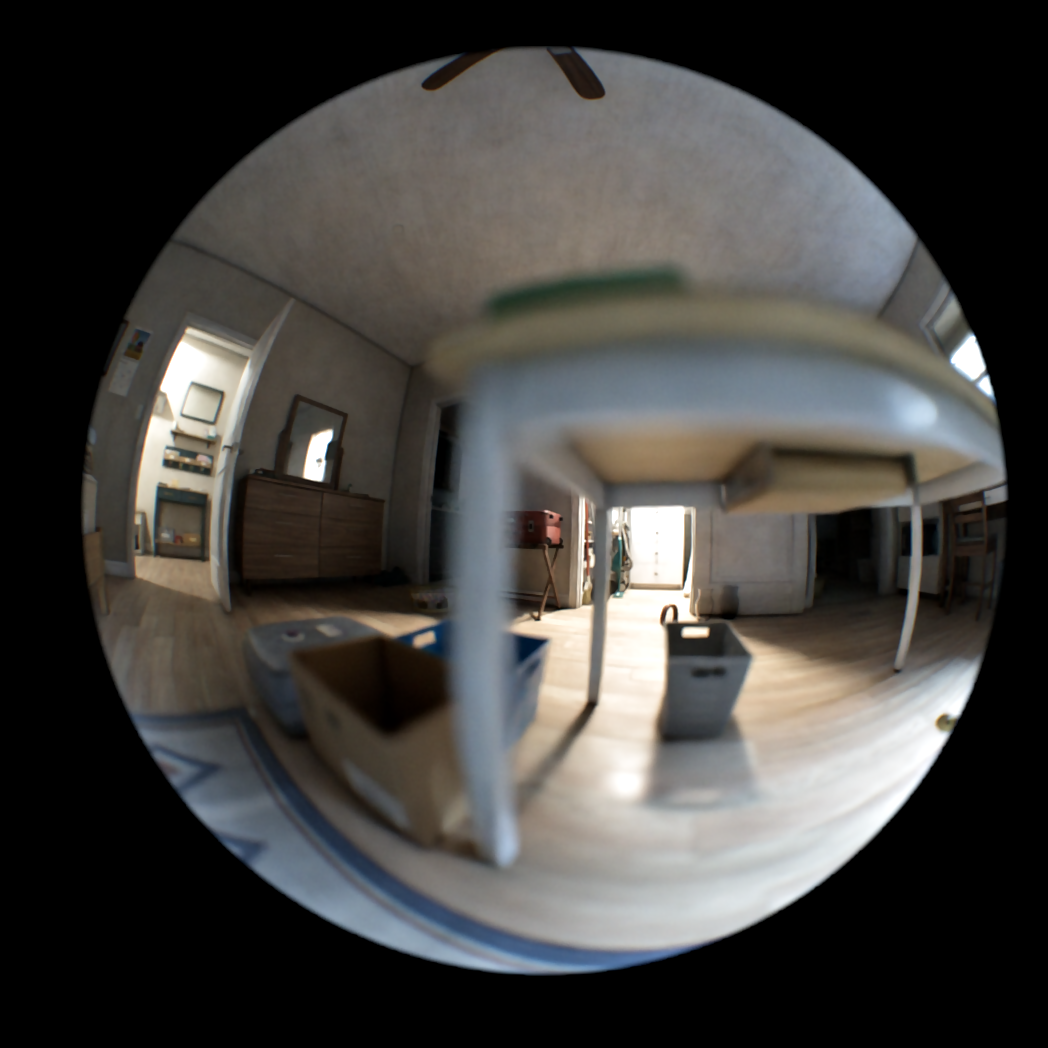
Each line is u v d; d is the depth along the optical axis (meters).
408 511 3.001
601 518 0.846
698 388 0.199
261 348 1.085
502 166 0.846
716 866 0.120
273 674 0.381
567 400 0.239
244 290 0.964
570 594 2.229
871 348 0.108
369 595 2.070
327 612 1.414
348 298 1.852
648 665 1.078
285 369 1.709
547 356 0.252
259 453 1.602
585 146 0.671
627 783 0.414
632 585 3.156
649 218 1.212
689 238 1.302
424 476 2.950
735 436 0.401
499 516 0.257
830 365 0.148
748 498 0.539
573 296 0.243
